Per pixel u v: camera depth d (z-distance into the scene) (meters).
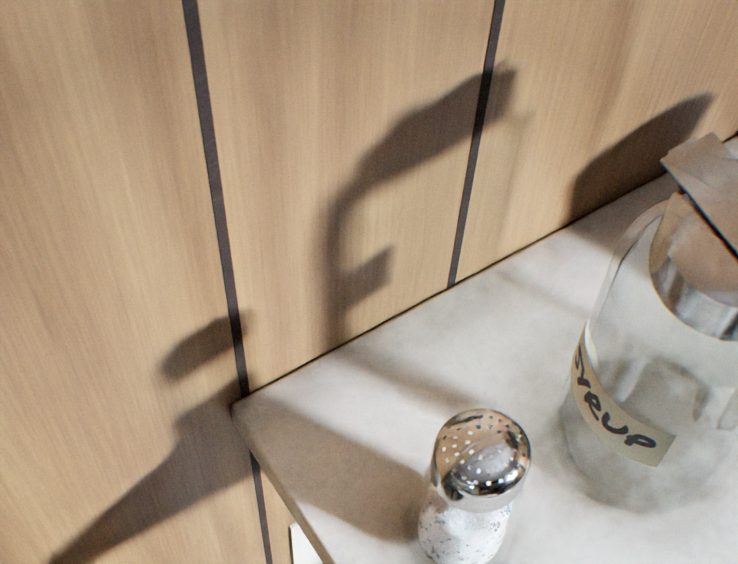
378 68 0.388
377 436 0.527
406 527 0.514
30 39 0.303
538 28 0.416
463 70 0.413
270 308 0.481
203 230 0.412
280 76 0.365
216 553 0.683
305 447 0.525
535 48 0.425
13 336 0.405
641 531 0.514
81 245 0.383
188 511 0.611
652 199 0.564
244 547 0.699
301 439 0.527
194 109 0.357
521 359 0.539
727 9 0.473
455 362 0.538
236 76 0.355
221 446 0.566
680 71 0.495
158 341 0.457
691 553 0.511
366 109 0.403
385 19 0.369
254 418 0.530
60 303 0.404
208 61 0.343
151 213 0.389
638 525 0.515
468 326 0.544
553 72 0.445
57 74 0.318
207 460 0.571
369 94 0.397
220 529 0.655
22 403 0.443
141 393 0.484
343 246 0.470
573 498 0.518
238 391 0.527
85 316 0.418
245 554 0.710
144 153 0.362
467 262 0.540
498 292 0.549
